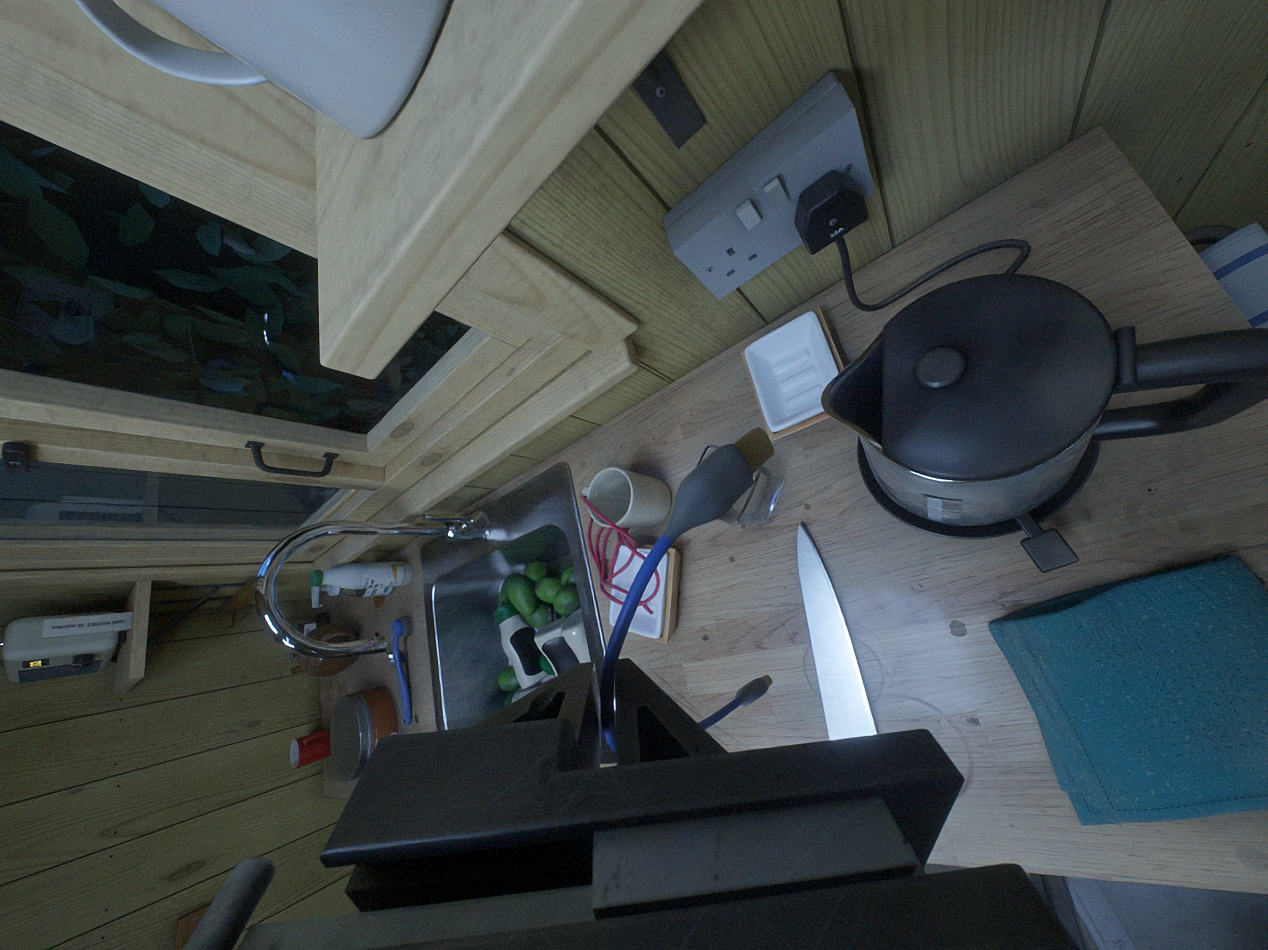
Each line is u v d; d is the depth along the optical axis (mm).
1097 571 349
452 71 114
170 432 516
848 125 282
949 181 395
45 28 181
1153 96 357
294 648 569
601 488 589
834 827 55
